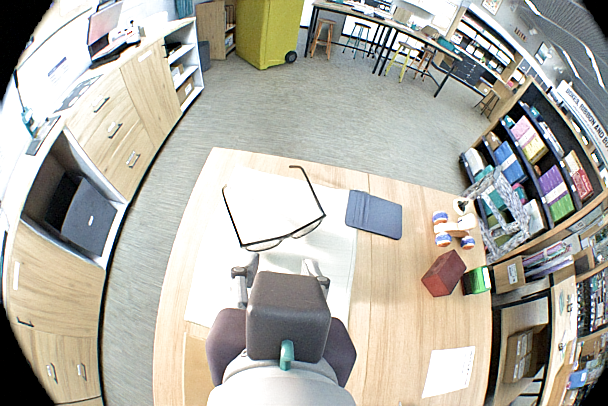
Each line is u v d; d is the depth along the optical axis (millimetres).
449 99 3093
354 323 287
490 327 304
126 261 926
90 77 510
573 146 670
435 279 307
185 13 1330
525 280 997
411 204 425
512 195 817
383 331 286
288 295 53
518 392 565
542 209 1057
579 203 556
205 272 281
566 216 696
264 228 337
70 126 396
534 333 762
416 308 313
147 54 777
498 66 3508
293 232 300
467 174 2002
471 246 367
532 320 955
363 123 1986
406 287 331
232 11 1949
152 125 1127
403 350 272
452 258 319
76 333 355
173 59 1104
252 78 2091
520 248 1082
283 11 1658
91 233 700
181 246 291
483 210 1527
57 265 354
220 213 334
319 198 385
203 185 353
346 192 405
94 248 722
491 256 897
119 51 636
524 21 1802
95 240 736
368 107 2170
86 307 517
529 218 769
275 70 2265
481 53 3428
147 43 725
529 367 584
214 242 307
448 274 302
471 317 314
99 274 699
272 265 310
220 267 291
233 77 2057
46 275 255
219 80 1993
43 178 416
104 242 825
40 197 397
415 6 2985
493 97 2884
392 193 429
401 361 261
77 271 507
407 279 339
